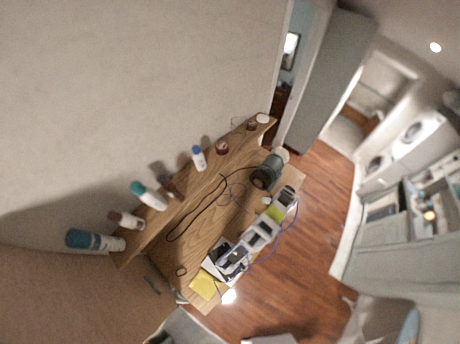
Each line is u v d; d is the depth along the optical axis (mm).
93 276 200
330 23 604
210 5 156
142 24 112
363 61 1012
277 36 383
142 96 214
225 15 198
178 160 443
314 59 914
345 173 2033
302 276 1164
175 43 184
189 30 180
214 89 370
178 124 350
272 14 274
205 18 178
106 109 165
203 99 364
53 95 71
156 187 419
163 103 268
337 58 826
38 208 94
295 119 1741
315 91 1257
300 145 2008
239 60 355
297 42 1416
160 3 100
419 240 440
